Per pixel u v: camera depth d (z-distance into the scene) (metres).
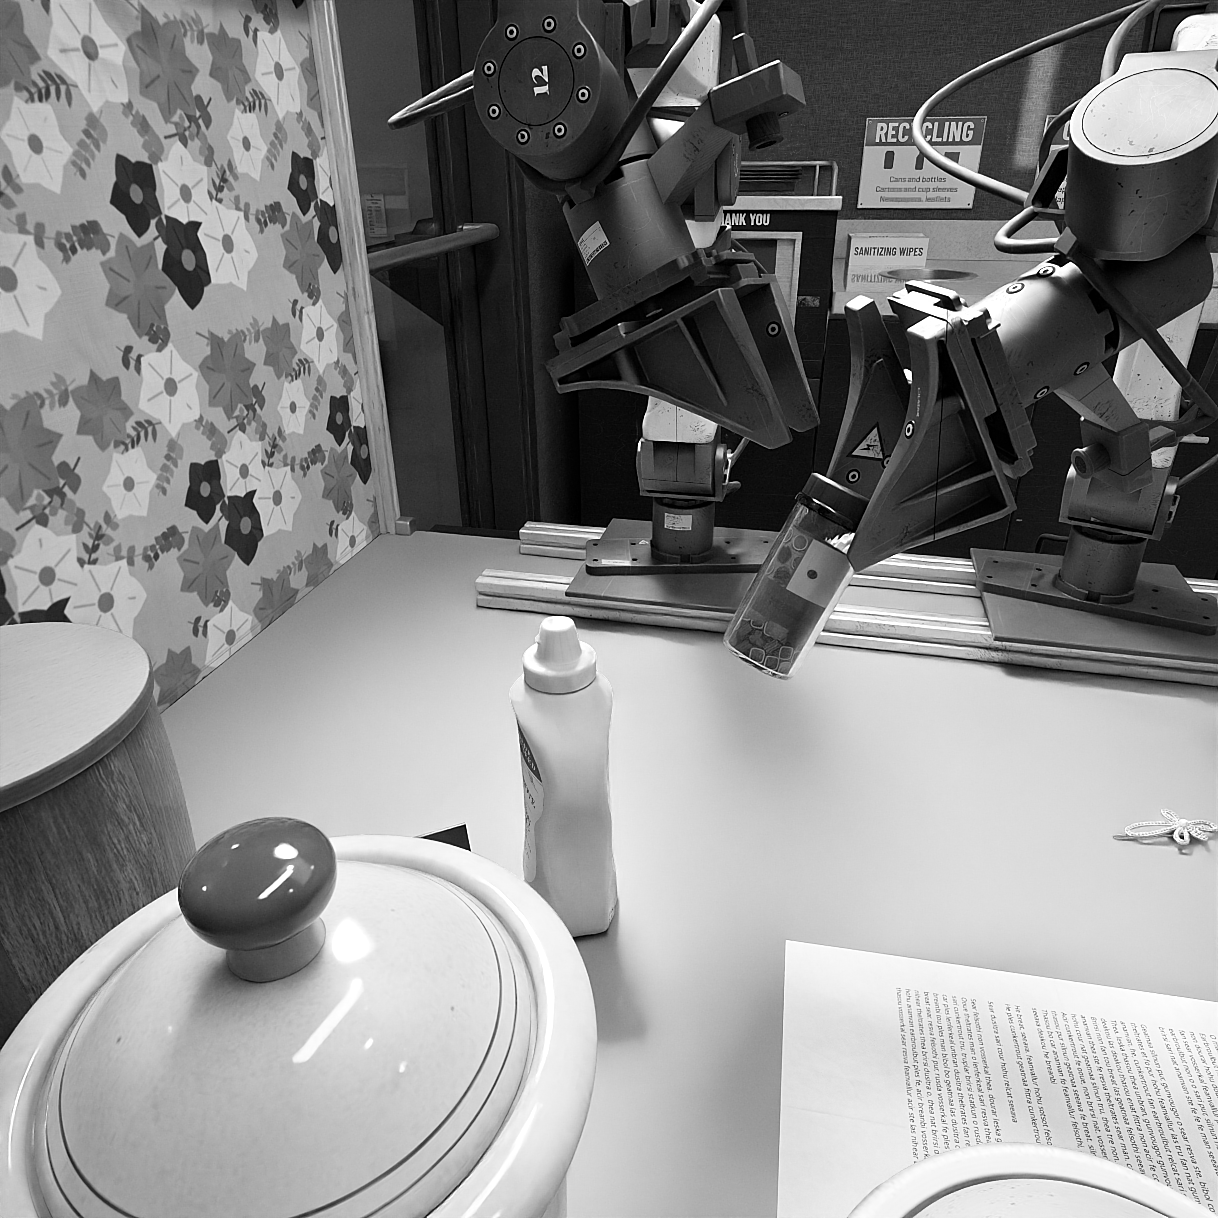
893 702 0.752
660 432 0.809
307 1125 0.177
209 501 0.779
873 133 2.123
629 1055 0.462
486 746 0.701
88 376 0.638
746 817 0.625
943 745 0.697
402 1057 0.189
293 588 0.919
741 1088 0.446
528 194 1.760
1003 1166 0.289
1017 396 0.414
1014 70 2.016
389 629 0.873
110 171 0.638
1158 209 0.364
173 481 0.733
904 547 0.448
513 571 0.989
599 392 1.945
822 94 2.114
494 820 0.624
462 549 1.044
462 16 1.527
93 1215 0.175
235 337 0.789
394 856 0.268
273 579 0.883
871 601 0.917
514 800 0.643
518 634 0.862
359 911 0.213
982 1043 0.466
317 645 0.846
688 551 0.887
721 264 0.438
